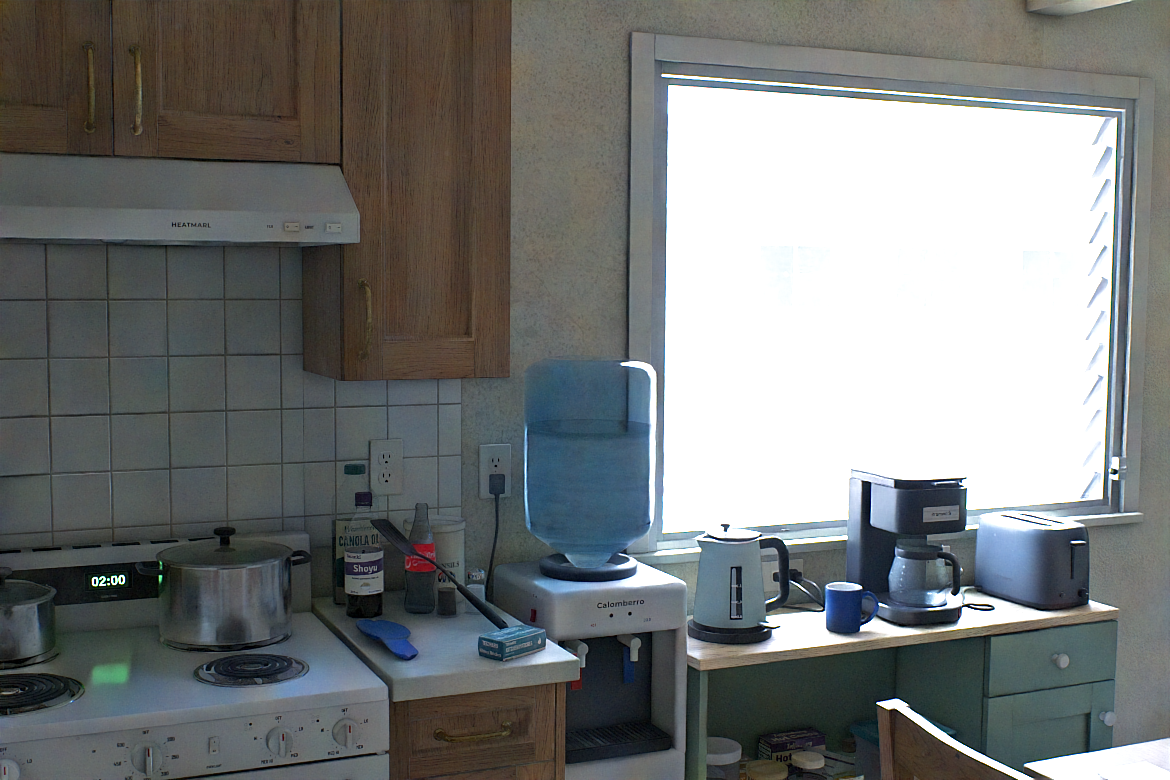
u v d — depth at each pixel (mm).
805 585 3299
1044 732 3182
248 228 2258
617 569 2777
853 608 2994
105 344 2612
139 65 2254
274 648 2454
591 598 2695
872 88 3268
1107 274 3621
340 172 2428
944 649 3230
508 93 2557
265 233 2270
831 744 3343
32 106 2235
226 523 2730
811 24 3183
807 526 3302
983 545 3376
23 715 2062
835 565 3329
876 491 3117
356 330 2479
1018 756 3156
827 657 3317
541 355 2980
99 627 2571
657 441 3114
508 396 2957
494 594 2922
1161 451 3728
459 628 2570
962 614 3180
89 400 2608
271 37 2378
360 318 2480
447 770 2329
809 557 3297
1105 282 3621
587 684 2833
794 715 3292
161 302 2647
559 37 2938
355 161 2453
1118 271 3626
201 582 2403
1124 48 3565
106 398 2620
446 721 2328
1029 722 3161
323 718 2198
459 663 2338
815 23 3187
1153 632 3771
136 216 2186
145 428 2654
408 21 2472
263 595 2443
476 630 2556
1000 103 3433
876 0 3249
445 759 2326
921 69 3298
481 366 2579
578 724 2832
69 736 2044
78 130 2264
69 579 2548
